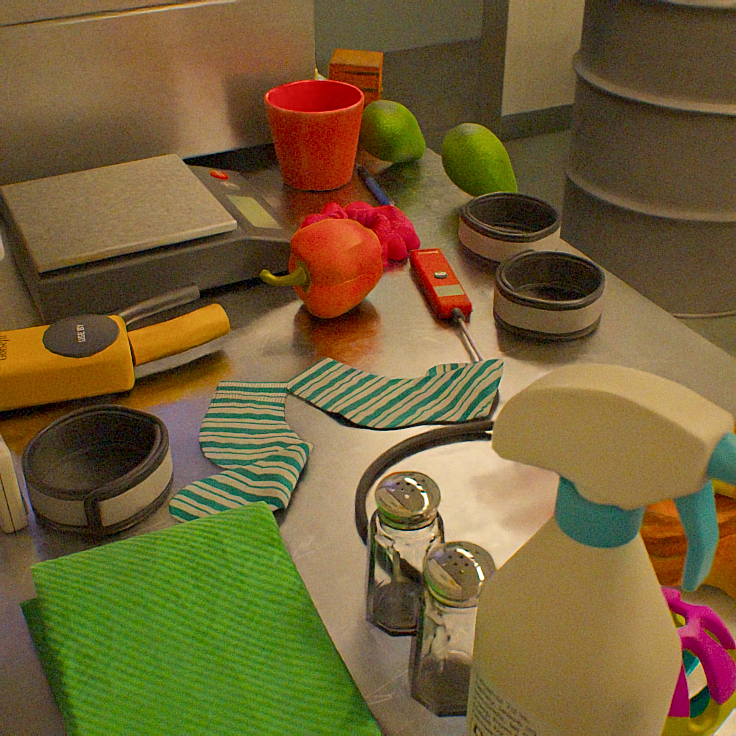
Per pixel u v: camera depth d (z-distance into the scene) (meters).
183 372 0.823
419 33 3.400
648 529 0.625
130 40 1.051
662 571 0.615
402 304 0.913
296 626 0.582
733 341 2.498
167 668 0.557
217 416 0.769
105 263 0.873
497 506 0.689
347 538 0.663
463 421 0.768
